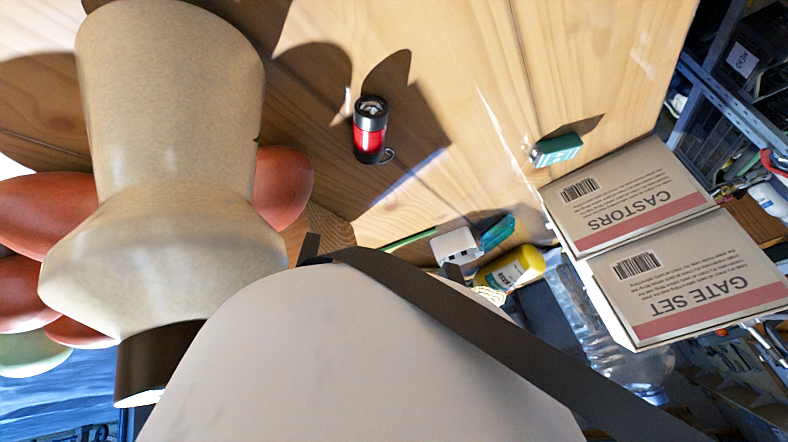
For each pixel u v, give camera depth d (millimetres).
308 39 179
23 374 334
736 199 1824
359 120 218
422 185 354
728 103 1052
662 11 235
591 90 293
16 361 323
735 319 339
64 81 163
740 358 3163
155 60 123
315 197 315
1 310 232
